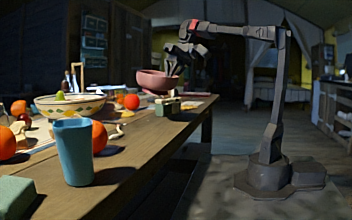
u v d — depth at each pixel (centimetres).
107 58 304.8
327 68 349.0
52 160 40.0
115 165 40.1
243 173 65.9
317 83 351.1
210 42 747.0
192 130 110.5
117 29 314.8
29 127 60.0
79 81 250.7
